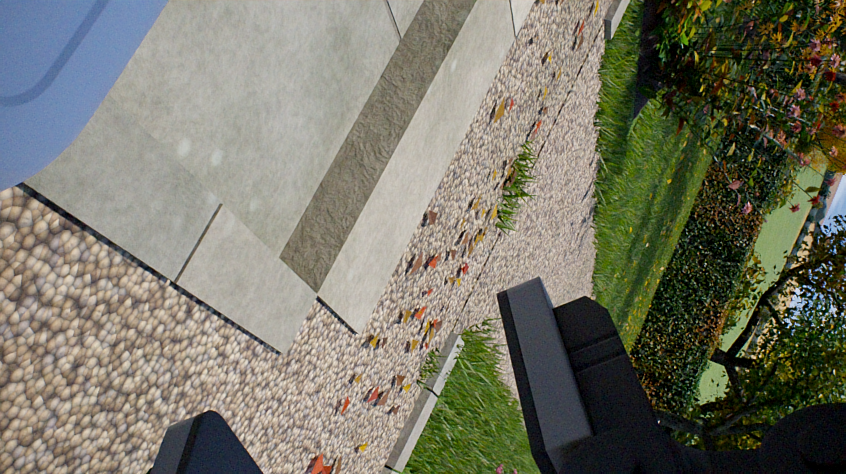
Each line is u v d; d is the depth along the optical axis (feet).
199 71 3.680
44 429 3.134
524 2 6.309
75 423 3.295
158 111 3.532
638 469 0.246
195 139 3.840
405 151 5.279
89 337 3.178
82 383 3.242
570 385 0.302
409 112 5.202
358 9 4.762
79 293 3.032
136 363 3.527
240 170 4.280
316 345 5.235
